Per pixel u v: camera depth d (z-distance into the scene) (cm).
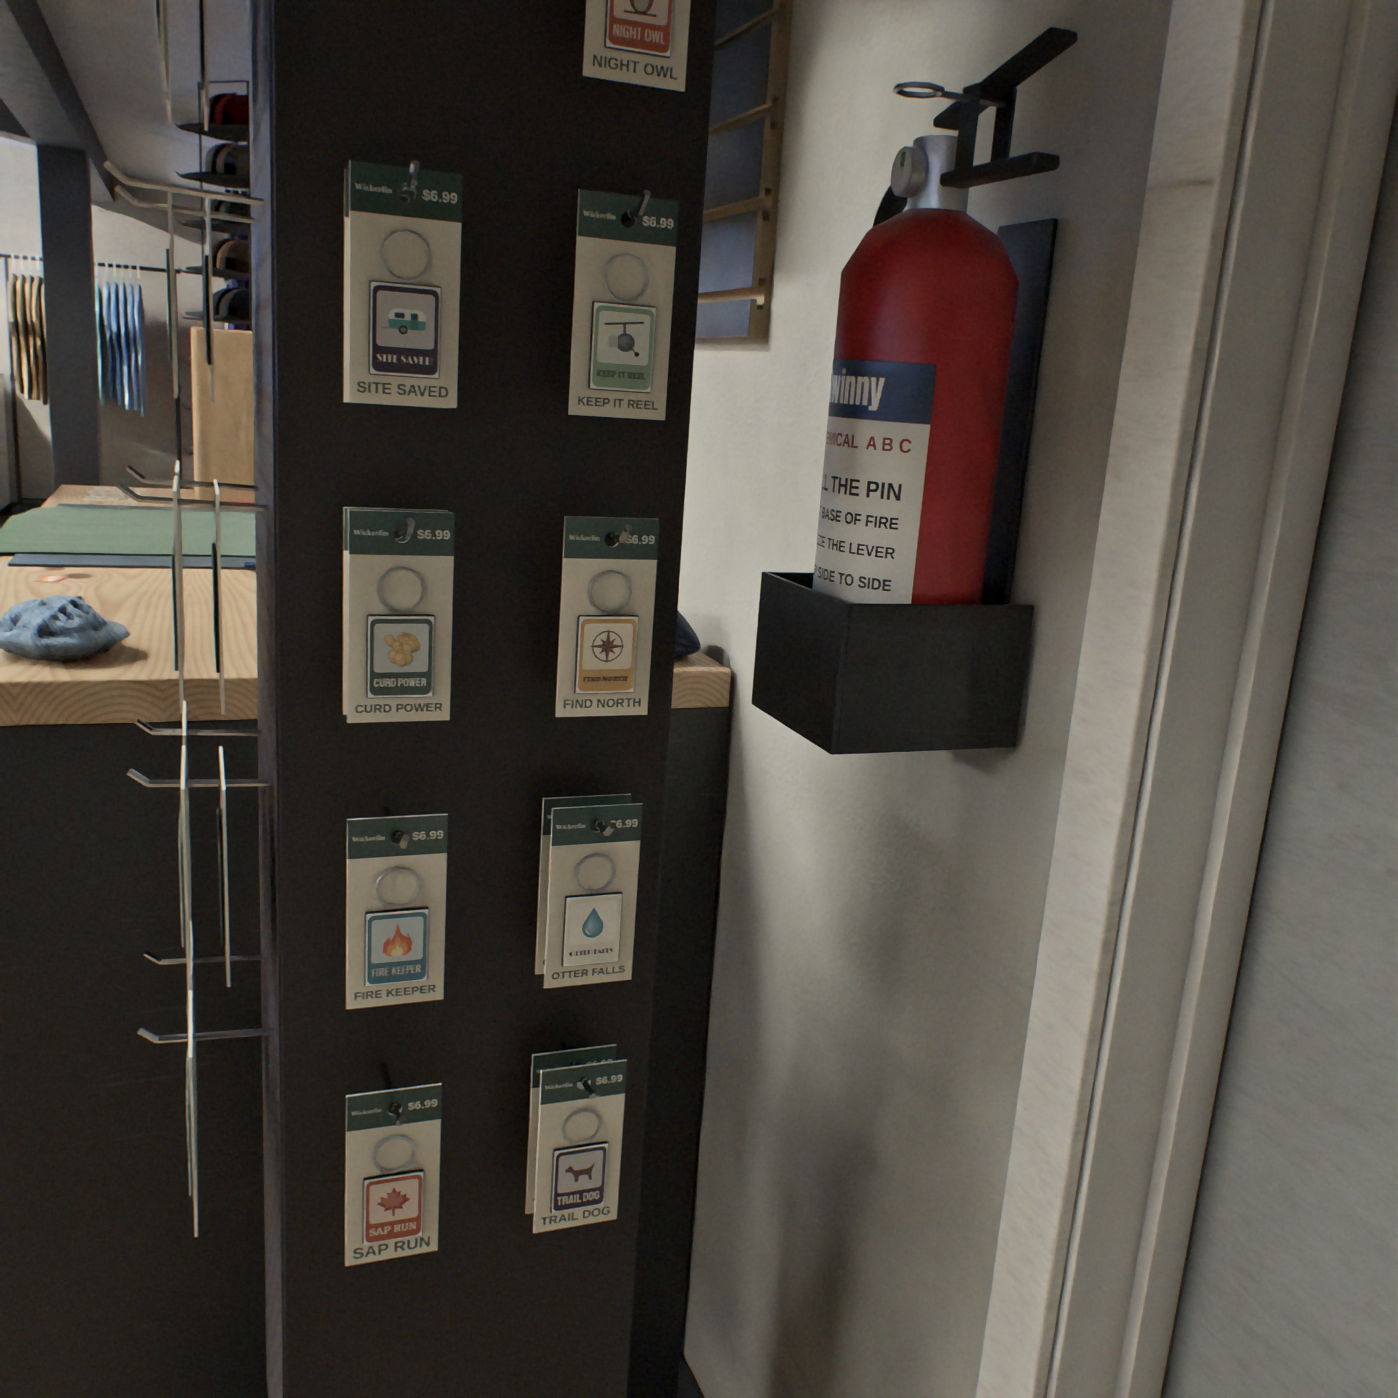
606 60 66.6
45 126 543.5
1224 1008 76.8
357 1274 84.3
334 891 77.4
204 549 172.9
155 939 113.1
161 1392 123.9
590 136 72.0
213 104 409.1
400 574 69.2
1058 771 79.6
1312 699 71.1
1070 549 78.0
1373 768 67.5
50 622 109.5
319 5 65.7
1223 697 72.3
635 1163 90.0
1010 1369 83.8
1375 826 67.5
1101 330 74.9
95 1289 119.0
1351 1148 69.3
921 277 74.3
